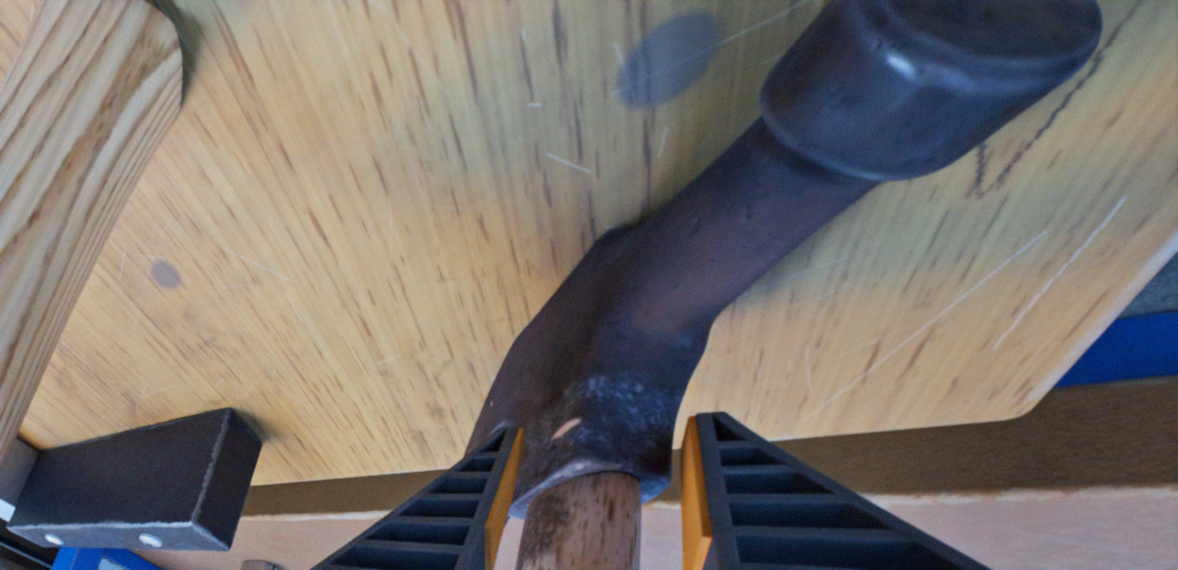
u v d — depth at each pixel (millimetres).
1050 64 58
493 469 103
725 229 84
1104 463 138
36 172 86
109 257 163
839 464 170
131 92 94
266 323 169
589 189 106
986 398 122
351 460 232
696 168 98
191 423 234
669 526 206
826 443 175
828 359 124
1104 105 77
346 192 122
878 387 127
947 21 59
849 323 115
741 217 82
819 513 71
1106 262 93
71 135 89
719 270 89
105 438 282
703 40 83
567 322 116
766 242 83
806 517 72
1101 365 166
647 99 91
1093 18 59
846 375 127
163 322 184
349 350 169
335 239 134
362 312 153
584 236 115
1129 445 137
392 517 101
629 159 100
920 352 116
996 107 60
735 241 85
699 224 87
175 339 191
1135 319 165
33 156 86
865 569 65
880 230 98
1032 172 85
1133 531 143
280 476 268
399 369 170
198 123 117
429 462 215
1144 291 752
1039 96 60
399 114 104
